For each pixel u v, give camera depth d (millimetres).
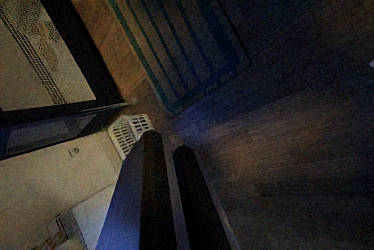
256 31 720
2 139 914
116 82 1389
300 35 650
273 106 757
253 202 957
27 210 1254
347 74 614
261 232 985
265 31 703
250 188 942
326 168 720
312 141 717
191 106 1015
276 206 887
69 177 1436
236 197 1014
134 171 51
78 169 1489
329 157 704
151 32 1031
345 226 751
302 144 739
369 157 646
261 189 906
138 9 1040
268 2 678
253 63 756
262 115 793
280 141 783
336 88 636
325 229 795
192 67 932
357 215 718
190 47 905
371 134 626
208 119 971
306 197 795
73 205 1399
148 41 1064
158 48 1033
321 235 812
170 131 1186
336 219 760
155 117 1237
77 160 1505
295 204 831
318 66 645
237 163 943
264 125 801
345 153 675
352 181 691
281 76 711
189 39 897
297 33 653
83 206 1356
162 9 944
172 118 1136
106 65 1398
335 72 627
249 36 739
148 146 54
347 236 759
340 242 780
